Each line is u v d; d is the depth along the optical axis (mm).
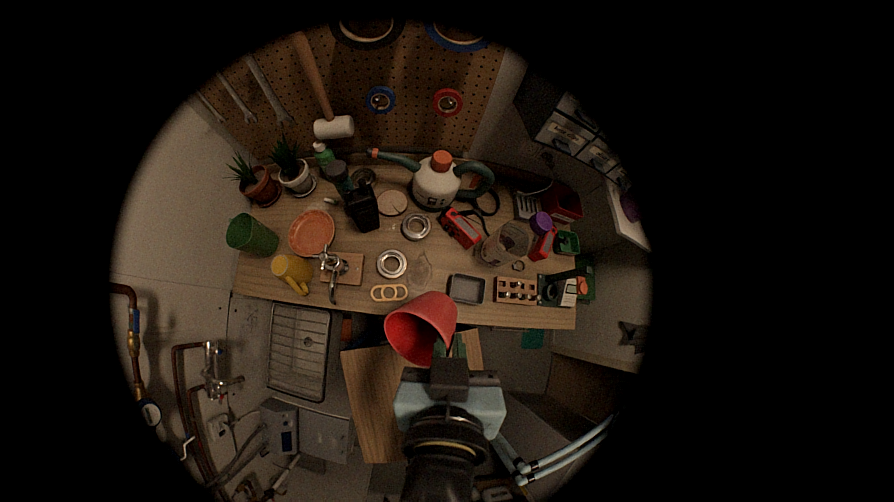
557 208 390
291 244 516
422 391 144
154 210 244
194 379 382
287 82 239
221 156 408
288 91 265
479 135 373
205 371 376
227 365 538
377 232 516
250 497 437
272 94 236
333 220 537
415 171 415
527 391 1148
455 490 66
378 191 533
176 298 343
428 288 482
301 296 519
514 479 199
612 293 622
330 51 177
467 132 357
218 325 502
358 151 507
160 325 288
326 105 289
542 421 682
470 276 443
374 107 288
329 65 212
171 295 326
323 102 279
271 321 781
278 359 854
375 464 1206
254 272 549
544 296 427
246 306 643
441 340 223
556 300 427
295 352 982
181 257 360
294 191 565
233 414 539
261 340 740
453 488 67
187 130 245
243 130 358
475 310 461
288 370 935
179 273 359
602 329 673
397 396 144
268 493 489
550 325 426
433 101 257
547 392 1116
